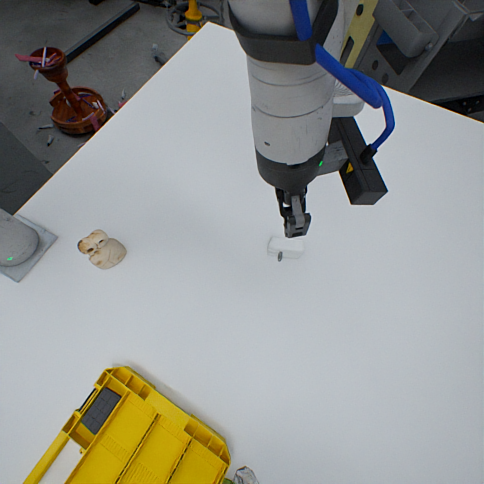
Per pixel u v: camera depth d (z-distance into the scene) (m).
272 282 0.528
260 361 0.469
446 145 0.703
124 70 2.043
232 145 0.665
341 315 0.508
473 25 0.717
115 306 0.493
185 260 0.537
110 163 0.623
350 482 0.407
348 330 0.498
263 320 0.497
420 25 0.795
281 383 0.456
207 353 0.469
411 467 0.418
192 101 0.720
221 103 0.723
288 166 0.247
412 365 0.479
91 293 0.501
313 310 0.510
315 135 0.218
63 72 1.473
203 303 0.504
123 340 0.471
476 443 0.436
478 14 0.692
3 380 0.437
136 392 0.427
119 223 0.562
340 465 0.414
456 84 1.055
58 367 0.448
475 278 0.554
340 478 0.408
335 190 0.626
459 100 1.319
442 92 1.030
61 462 0.398
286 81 0.174
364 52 1.040
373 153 0.261
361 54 1.058
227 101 0.727
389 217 0.603
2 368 0.444
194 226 0.569
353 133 0.295
